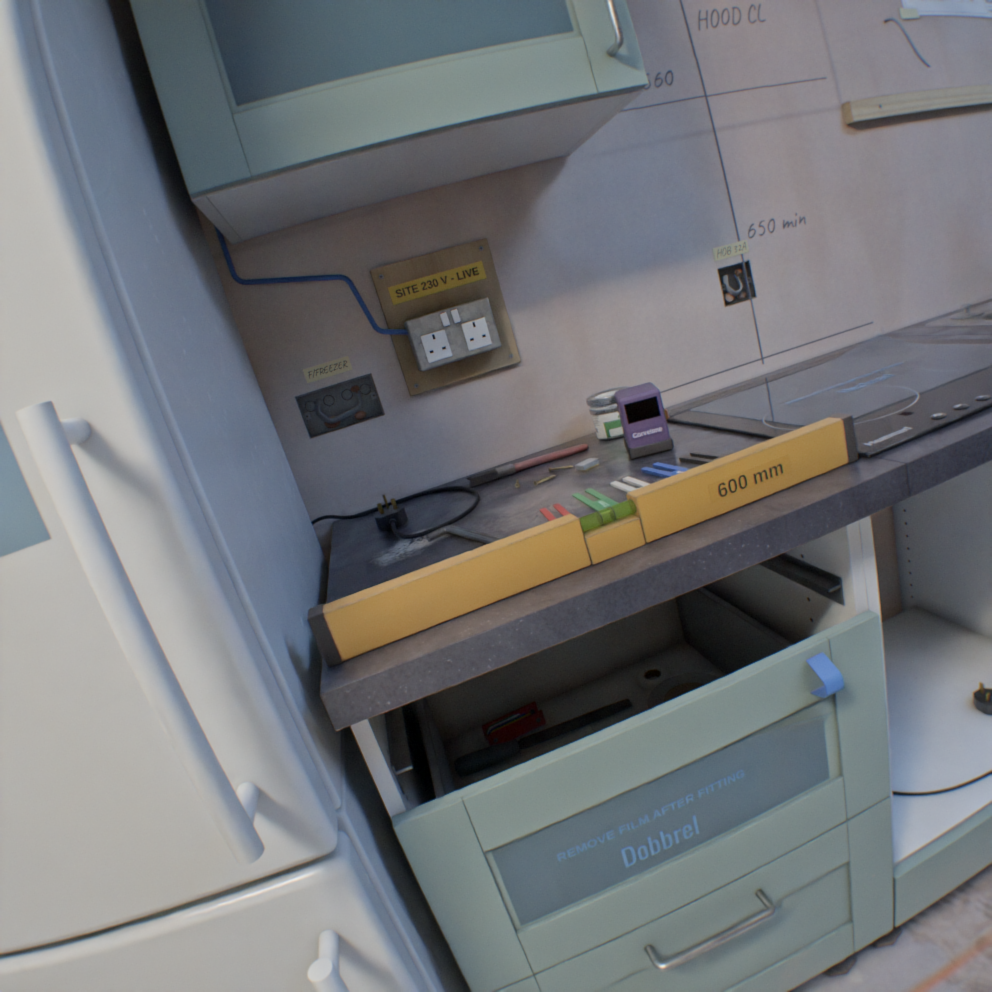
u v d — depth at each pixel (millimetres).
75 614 423
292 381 1058
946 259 1319
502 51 736
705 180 1156
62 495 352
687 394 1232
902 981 890
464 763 1000
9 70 346
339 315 1055
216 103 676
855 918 823
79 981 476
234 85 680
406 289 1059
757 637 913
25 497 400
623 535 621
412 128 731
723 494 640
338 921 520
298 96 699
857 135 1211
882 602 1459
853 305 1283
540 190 1090
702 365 1227
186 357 575
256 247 1003
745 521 613
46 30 402
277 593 623
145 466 416
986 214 1325
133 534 422
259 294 1019
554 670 1142
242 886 509
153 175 665
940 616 1353
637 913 716
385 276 1047
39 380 389
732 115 1142
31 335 383
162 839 469
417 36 714
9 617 412
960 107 1250
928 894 858
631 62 773
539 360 1150
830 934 820
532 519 807
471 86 736
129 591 378
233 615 460
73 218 382
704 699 672
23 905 452
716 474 634
